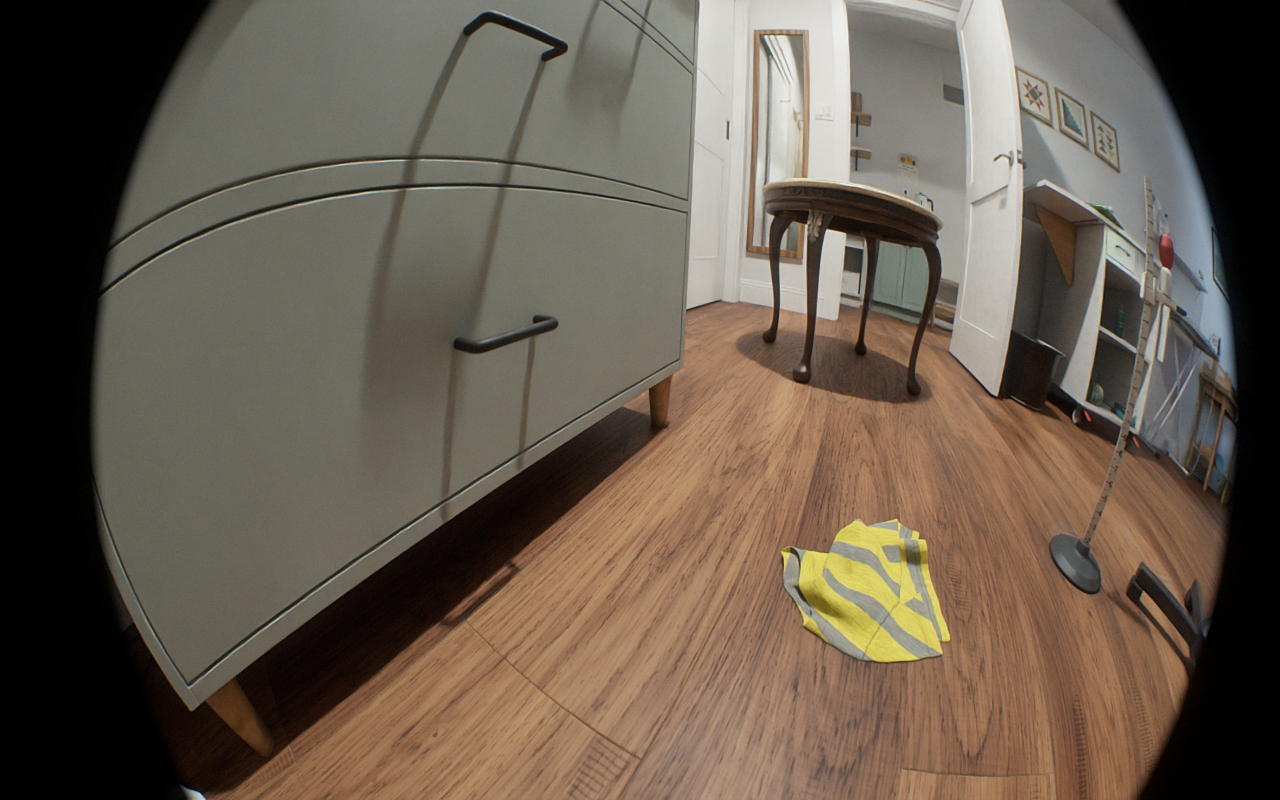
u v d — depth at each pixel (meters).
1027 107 1.003
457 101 0.218
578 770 0.222
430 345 0.266
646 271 0.550
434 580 0.366
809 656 0.322
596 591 0.393
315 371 0.174
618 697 0.285
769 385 1.014
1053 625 0.259
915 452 0.708
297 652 0.213
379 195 0.189
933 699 0.248
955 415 0.927
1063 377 1.097
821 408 0.894
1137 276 0.516
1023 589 0.334
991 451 0.722
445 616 0.328
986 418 0.930
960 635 0.305
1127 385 0.772
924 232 0.823
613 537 0.473
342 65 0.117
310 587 0.176
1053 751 0.124
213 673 0.068
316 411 0.179
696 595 0.397
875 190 0.777
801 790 0.205
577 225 0.395
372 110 0.157
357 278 0.192
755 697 0.287
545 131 0.313
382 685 0.235
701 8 1.353
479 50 0.213
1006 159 0.888
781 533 0.492
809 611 0.372
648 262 0.550
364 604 0.306
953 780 0.167
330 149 0.139
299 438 0.168
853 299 3.124
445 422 0.294
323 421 0.186
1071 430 0.912
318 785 0.118
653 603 0.385
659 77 0.454
